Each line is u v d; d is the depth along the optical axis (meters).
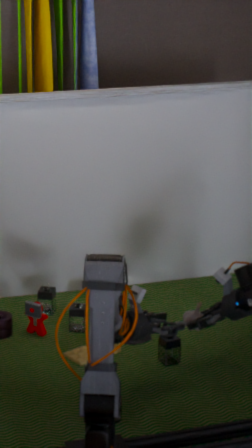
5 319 2.673
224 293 2.418
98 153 2.951
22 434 2.173
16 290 2.972
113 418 1.992
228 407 2.279
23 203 2.925
